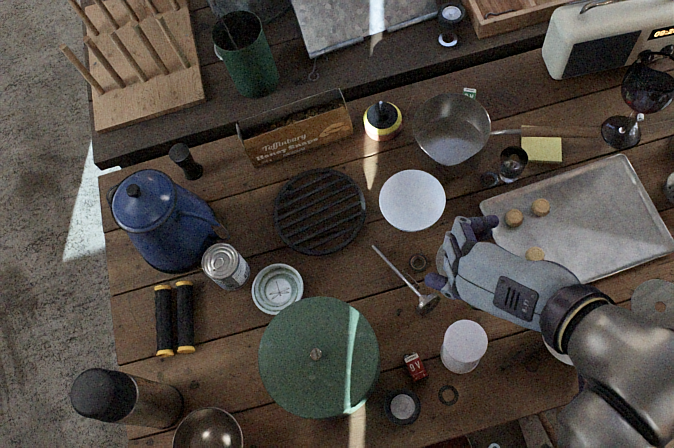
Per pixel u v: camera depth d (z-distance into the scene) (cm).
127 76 135.3
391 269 109.7
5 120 228.6
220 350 107.8
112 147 130.8
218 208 118.5
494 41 129.2
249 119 113.1
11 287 201.0
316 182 116.4
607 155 112.9
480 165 115.3
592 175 111.3
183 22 139.3
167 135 130.1
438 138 117.7
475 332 90.2
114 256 117.4
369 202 115.2
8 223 210.7
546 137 114.7
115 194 102.5
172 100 131.2
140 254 110.8
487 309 56.8
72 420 181.3
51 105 228.4
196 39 139.3
